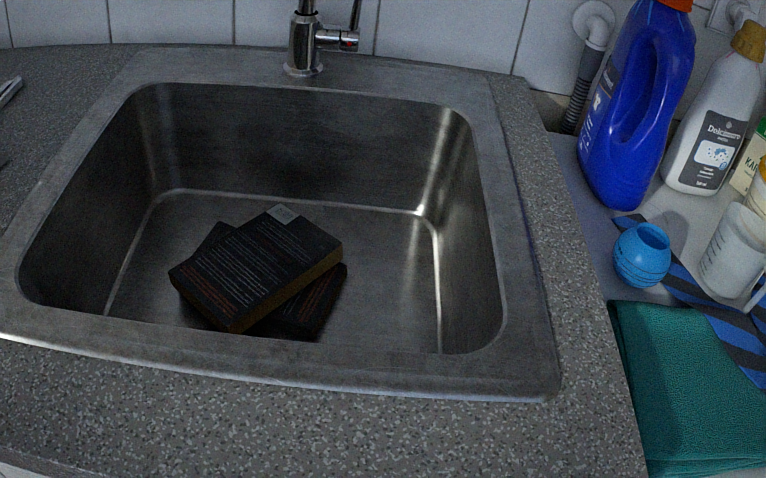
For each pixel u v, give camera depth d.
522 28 0.724
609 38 0.721
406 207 0.782
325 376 0.382
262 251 0.641
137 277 0.641
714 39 0.699
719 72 0.586
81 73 0.660
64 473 0.314
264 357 0.388
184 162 0.736
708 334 0.504
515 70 0.770
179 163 0.735
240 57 0.712
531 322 0.441
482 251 0.534
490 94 0.709
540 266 0.492
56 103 0.602
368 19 0.722
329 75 0.696
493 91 0.725
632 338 0.492
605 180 0.634
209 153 0.727
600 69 0.758
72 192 0.510
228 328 0.559
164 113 0.682
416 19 0.721
